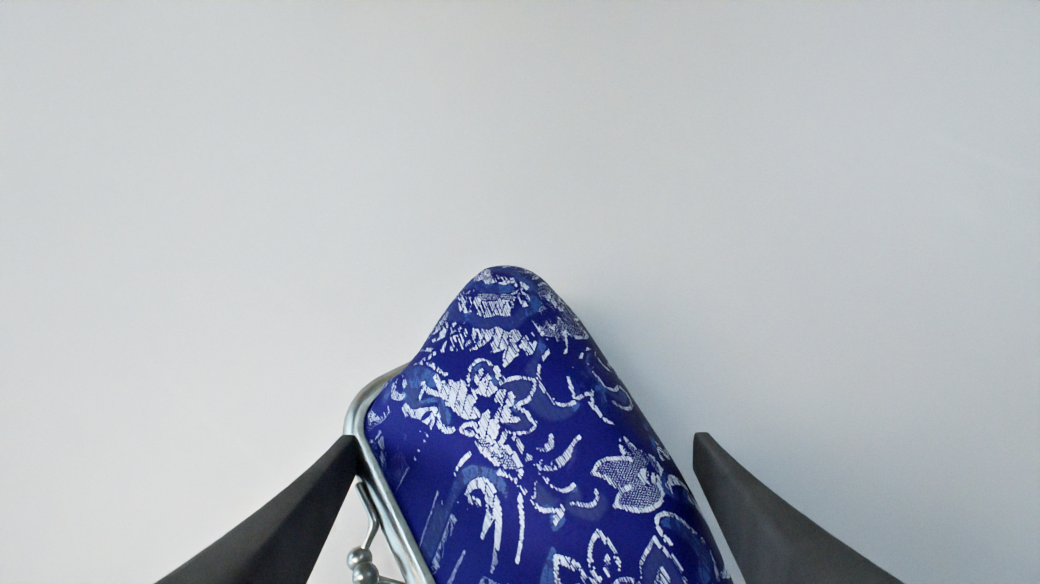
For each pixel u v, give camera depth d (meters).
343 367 0.237
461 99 0.256
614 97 0.253
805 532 0.115
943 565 0.216
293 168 0.253
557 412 0.157
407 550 0.159
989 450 0.223
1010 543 0.217
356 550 0.162
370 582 0.156
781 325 0.234
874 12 0.256
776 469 0.224
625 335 0.235
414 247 0.245
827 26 0.256
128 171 0.255
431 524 0.159
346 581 0.222
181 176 0.254
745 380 0.230
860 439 0.225
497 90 0.256
